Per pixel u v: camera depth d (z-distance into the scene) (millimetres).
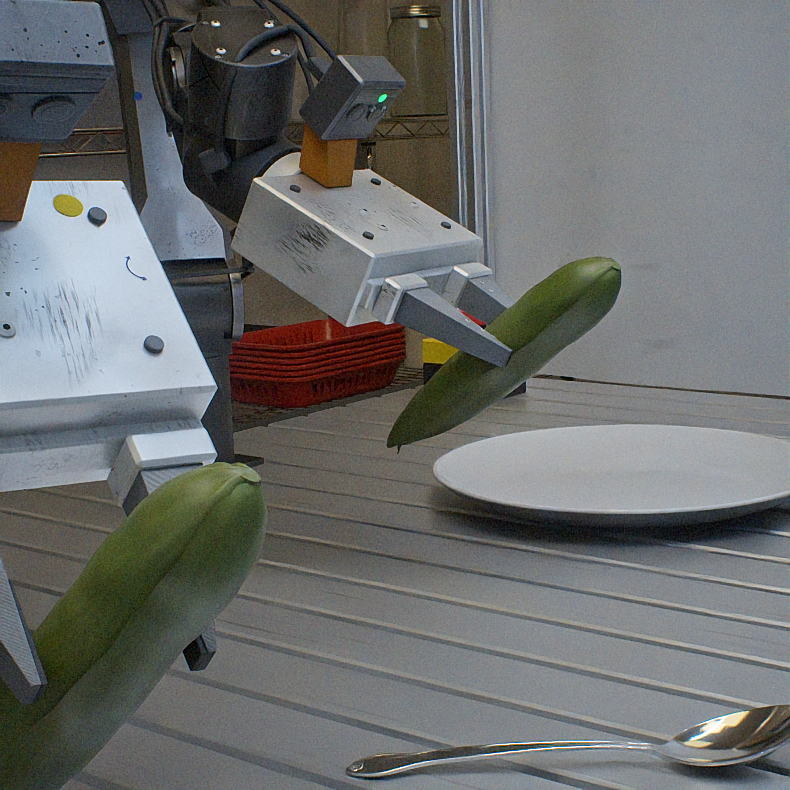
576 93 1417
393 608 787
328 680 687
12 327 429
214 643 412
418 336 2458
